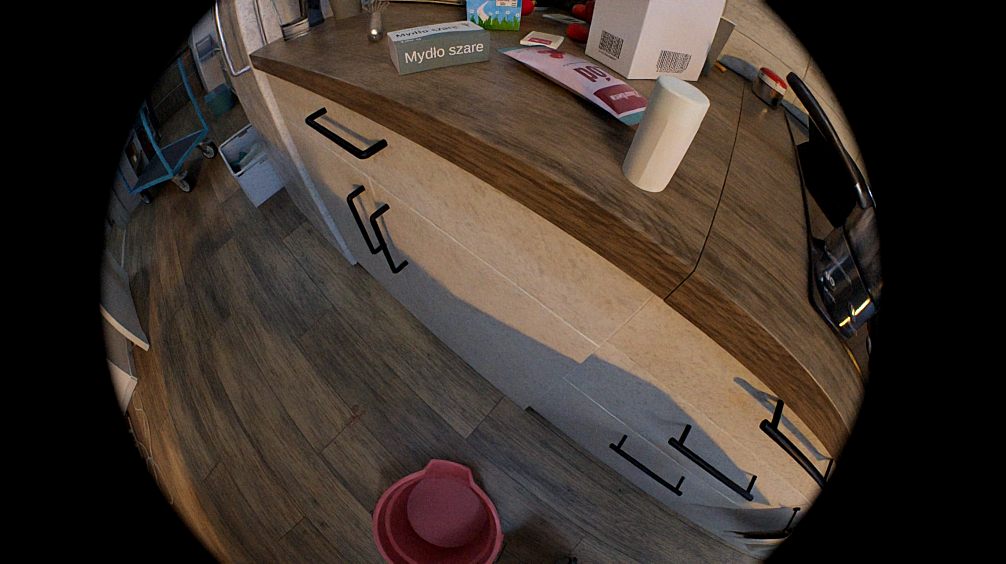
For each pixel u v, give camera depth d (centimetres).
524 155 18.3
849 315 12.6
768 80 29.6
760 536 31.5
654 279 17.1
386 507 61.0
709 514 49.9
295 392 92.1
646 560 66.0
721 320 15.0
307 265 118.4
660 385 31.2
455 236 36.6
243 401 87.7
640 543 69.8
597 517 75.9
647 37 22.2
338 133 39.6
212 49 161.3
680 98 11.8
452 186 29.4
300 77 30.4
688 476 43.0
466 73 24.7
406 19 37.6
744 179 19.3
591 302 26.8
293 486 75.4
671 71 27.3
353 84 24.1
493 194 25.9
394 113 23.3
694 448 34.9
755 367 14.7
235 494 68.9
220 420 82.3
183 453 70.7
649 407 36.4
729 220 16.6
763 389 19.5
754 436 23.6
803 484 19.1
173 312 102.2
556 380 47.5
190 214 135.0
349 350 101.4
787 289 14.1
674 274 15.7
